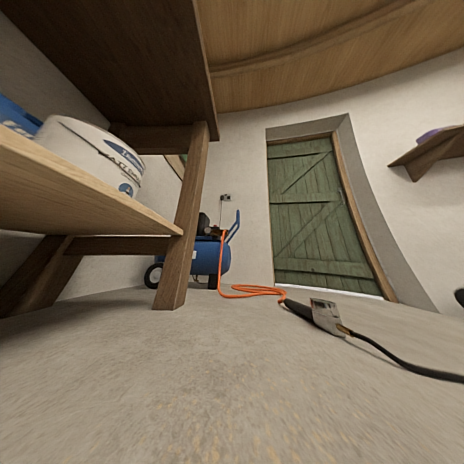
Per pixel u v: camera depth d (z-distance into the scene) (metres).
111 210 0.283
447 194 1.253
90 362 0.207
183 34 0.485
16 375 0.210
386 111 1.628
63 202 0.262
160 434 0.125
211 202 1.514
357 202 1.471
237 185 1.555
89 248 0.509
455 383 0.260
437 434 0.168
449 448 0.160
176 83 0.575
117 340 0.250
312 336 0.295
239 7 1.408
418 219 1.204
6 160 0.174
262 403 0.147
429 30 1.610
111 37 0.517
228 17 1.443
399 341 0.368
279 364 0.199
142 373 0.177
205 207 1.499
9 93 0.521
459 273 1.069
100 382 0.174
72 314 0.406
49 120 0.297
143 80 0.584
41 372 0.206
